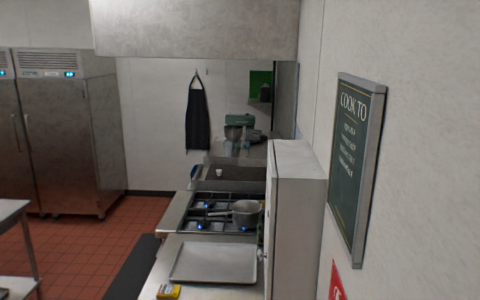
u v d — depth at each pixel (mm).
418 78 382
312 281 946
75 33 3943
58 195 3669
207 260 1807
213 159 3246
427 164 356
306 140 1189
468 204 286
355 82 564
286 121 2063
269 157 1011
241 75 4025
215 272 1713
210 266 1759
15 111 3389
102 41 1603
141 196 4558
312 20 1169
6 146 3511
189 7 1542
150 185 4521
